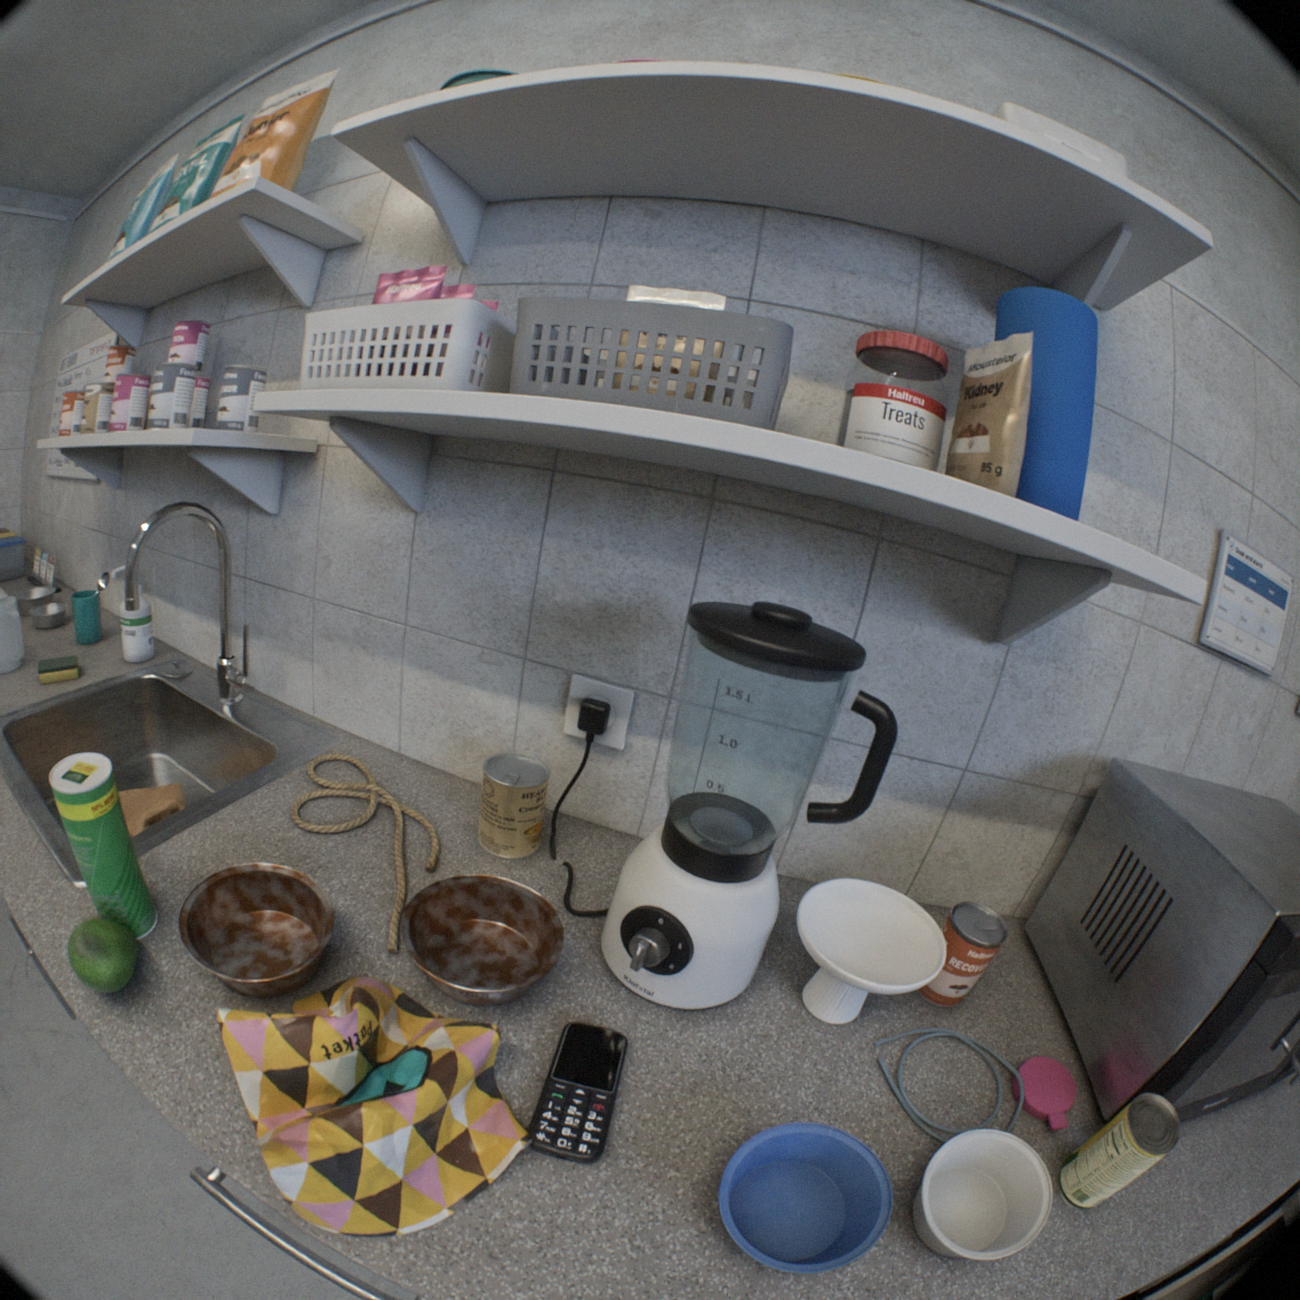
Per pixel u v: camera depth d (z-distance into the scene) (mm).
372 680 797
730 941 418
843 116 298
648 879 450
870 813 641
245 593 847
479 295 623
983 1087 332
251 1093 233
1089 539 304
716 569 629
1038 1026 397
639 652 675
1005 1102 307
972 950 428
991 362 338
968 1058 373
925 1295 132
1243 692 441
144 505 908
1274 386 319
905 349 377
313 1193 165
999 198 324
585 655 694
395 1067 310
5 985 540
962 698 581
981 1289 118
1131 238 261
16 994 548
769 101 306
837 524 581
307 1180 166
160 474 871
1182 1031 208
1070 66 273
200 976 325
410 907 450
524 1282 167
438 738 786
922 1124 301
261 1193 169
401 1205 196
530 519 674
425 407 416
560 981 458
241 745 753
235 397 636
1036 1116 278
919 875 640
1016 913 610
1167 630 478
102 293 622
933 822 621
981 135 249
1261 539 391
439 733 783
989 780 590
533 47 498
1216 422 387
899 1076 359
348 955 419
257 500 725
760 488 595
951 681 581
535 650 711
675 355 375
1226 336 340
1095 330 316
